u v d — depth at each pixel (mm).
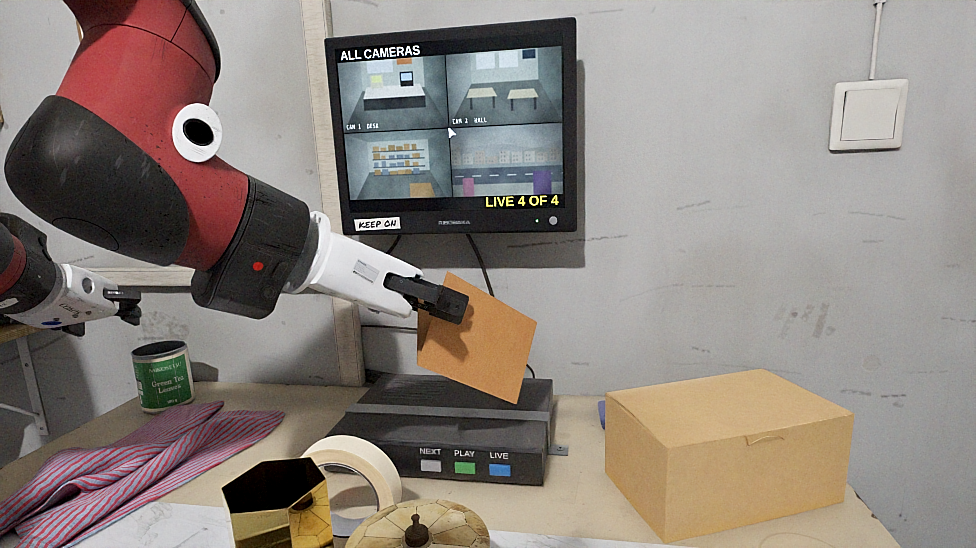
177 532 547
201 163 363
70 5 365
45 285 599
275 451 702
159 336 959
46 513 564
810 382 779
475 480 611
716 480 506
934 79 673
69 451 632
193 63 382
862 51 679
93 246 942
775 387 601
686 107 729
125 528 556
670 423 527
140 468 634
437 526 427
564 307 819
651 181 757
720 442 498
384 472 492
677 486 496
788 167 723
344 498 596
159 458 646
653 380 819
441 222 746
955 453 766
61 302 636
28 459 706
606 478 614
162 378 816
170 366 820
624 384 829
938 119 681
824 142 709
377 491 491
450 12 755
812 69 693
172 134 352
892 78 680
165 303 942
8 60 892
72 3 361
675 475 493
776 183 730
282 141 840
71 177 311
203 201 360
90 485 596
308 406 833
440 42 693
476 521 434
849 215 723
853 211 721
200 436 697
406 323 870
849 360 763
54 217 326
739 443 504
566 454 664
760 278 760
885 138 688
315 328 901
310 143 832
